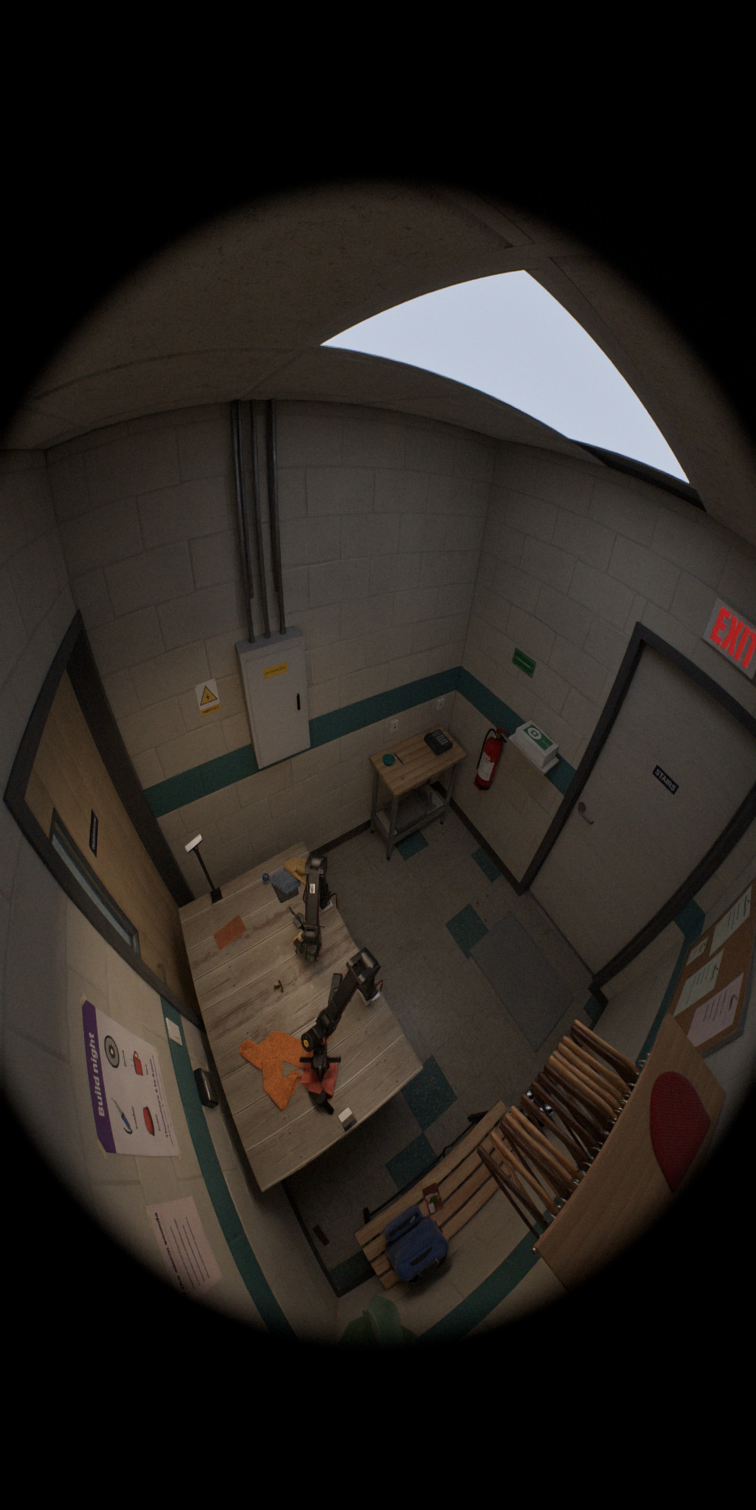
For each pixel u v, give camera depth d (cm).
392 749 274.3
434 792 323.7
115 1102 48.1
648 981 157.8
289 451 127.1
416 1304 65.5
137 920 129.8
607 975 203.4
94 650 117.5
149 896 158.3
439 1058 195.7
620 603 148.2
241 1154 105.8
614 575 146.5
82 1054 44.8
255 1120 102.9
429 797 319.1
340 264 21.8
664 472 75.3
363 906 267.2
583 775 196.8
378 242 17.8
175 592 130.1
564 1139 58.6
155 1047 80.7
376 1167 150.8
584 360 33.5
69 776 96.5
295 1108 108.4
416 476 167.6
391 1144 160.2
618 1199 35.7
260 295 27.1
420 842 312.3
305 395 105.2
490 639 241.3
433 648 248.3
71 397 37.0
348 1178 145.5
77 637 100.2
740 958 72.2
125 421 82.7
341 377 77.1
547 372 45.3
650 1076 51.4
